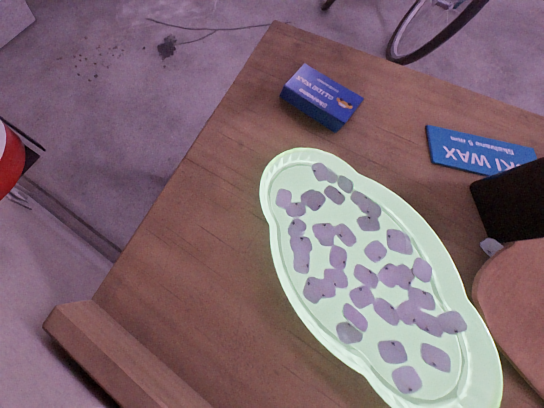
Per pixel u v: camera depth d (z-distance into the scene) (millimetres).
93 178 1306
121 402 202
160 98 1528
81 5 1973
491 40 1646
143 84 1583
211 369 284
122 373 211
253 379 279
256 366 284
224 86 1552
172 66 1644
